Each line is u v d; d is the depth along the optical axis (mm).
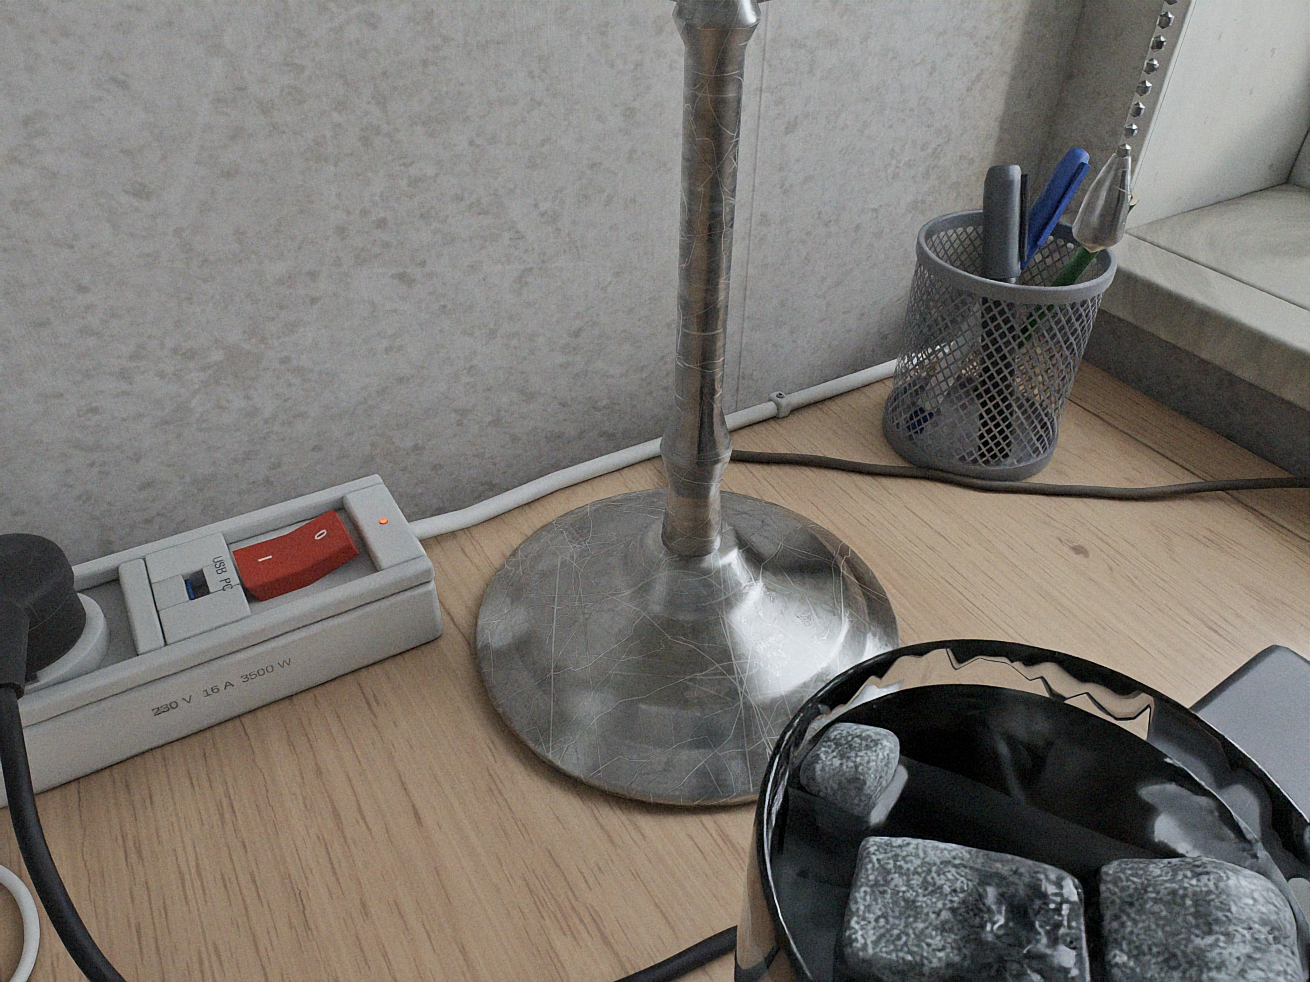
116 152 298
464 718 324
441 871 280
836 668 320
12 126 281
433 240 369
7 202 290
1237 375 432
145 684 296
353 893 275
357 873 279
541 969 259
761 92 410
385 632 335
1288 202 536
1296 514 420
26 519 346
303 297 355
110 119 292
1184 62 454
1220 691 255
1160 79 456
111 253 313
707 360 278
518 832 291
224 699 314
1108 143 493
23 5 267
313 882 277
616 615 323
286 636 314
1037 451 429
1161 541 404
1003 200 401
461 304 391
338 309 364
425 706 328
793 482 431
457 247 376
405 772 307
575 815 296
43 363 320
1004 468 426
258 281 343
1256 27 468
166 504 371
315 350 369
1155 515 417
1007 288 373
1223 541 404
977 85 474
